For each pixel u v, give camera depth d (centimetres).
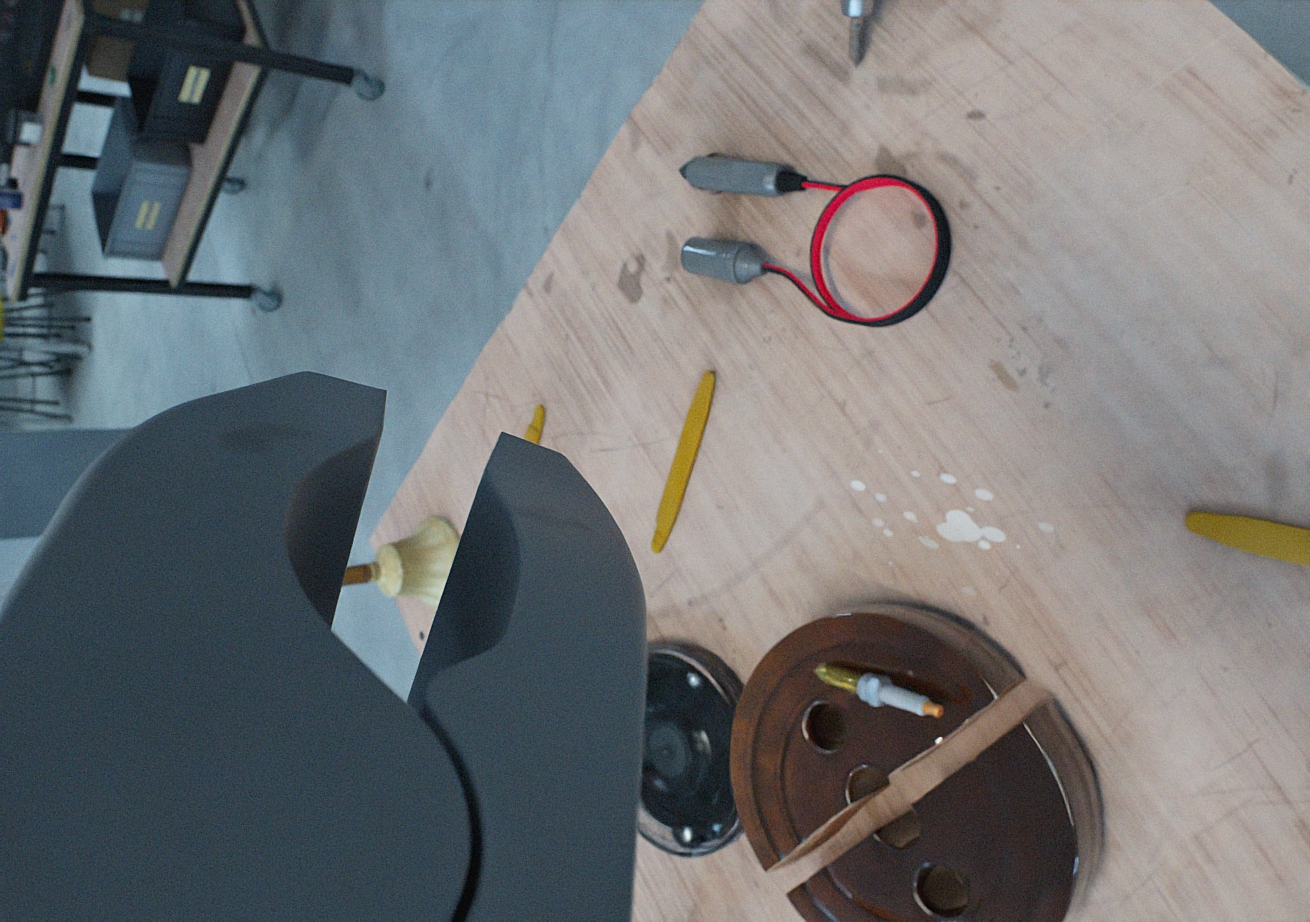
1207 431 39.3
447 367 226.3
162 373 379.7
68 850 6.7
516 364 73.6
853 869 49.1
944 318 48.2
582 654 11.0
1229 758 39.0
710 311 59.4
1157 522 41.1
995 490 46.7
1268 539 37.3
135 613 8.9
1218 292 38.6
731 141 57.4
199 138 238.9
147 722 8.0
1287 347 36.7
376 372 250.6
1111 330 42.1
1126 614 42.3
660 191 61.8
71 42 185.2
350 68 232.8
